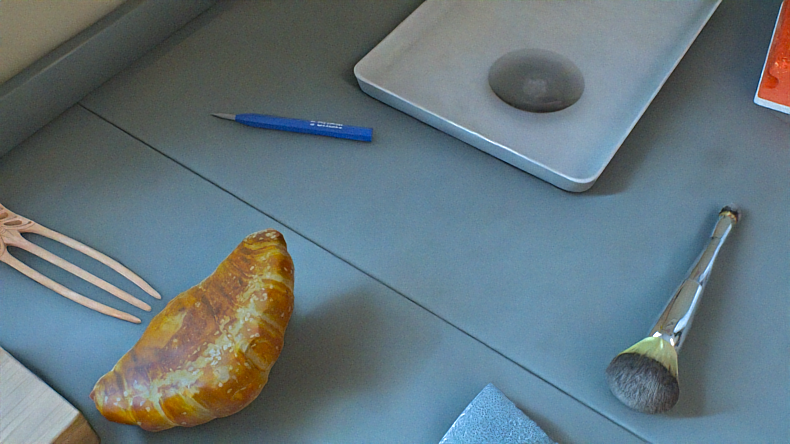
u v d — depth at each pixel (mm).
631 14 695
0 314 499
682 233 542
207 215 551
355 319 496
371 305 503
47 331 491
